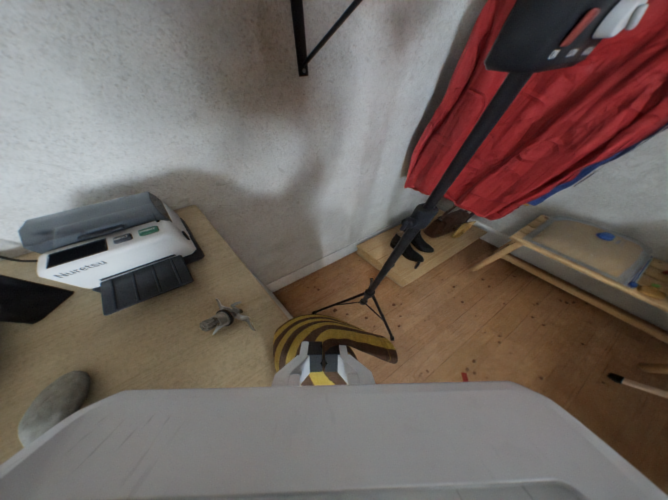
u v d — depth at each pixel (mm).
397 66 523
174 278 317
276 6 327
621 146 417
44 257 277
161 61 308
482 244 1523
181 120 376
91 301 336
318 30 379
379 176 888
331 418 75
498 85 498
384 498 55
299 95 451
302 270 1232
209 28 308
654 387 847
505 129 563
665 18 318
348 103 531
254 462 61
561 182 532
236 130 439
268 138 490
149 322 312
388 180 957
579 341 1056
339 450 65
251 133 460
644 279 839
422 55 536
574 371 965
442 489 57
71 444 66
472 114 562
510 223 1346
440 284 1288
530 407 80
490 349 1030
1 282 270
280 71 398
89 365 273
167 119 364
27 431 204
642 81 358
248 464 61
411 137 790
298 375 105
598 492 55
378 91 551
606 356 1008
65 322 312
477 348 1033
